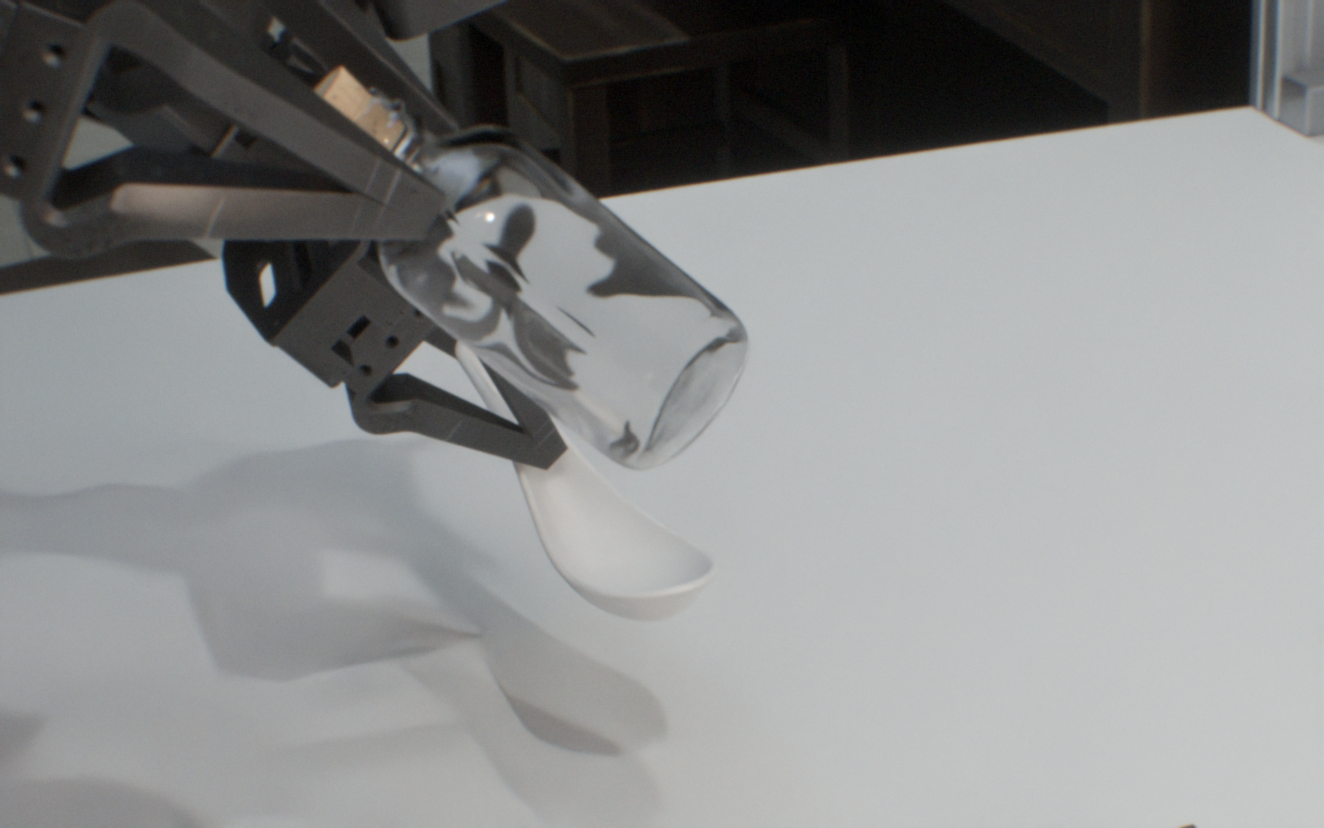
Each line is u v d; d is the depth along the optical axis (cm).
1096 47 174.4
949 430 113.9
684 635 99.0
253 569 104.7
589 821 88.2
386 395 84.6
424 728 93.7
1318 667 95.5
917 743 91.9
